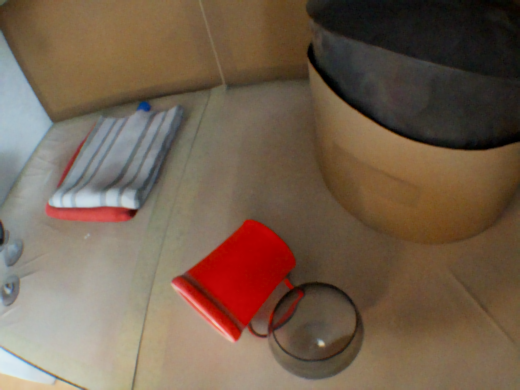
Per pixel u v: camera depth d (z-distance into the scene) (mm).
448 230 327
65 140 677
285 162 487
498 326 263
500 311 274
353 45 237
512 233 333
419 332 289
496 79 176
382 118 267
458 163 246
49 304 379
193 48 599
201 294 269
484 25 184
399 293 324
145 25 551
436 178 269
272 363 299
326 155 389
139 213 470
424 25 201
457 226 319
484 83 185
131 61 621
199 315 348
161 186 499
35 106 690
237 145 532
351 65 255
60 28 523
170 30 564
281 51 597
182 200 471
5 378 1050
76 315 363
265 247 310
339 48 256
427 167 264
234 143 537
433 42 196
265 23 548
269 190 456
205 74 649
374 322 309
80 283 398
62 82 655
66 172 541
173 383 294
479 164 239
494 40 180
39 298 387
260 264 301
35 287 402
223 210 446
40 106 711
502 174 249
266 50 597
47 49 570
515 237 328
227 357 310
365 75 249
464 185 264
